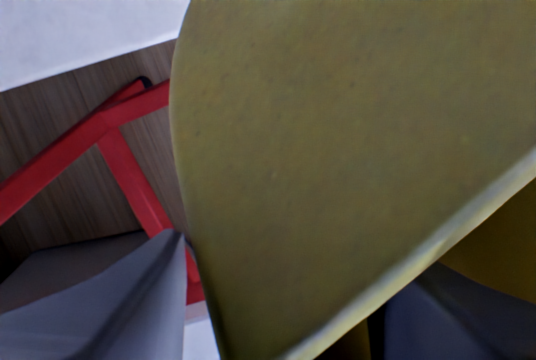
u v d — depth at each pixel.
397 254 0.098
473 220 0.097
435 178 0.100
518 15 0.104
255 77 0.126
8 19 0.266
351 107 0.112
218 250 0.114
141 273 0.096
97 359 0.066
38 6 0.263
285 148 0.116
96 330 0.072
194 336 0.342
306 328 0.100
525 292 0.177
